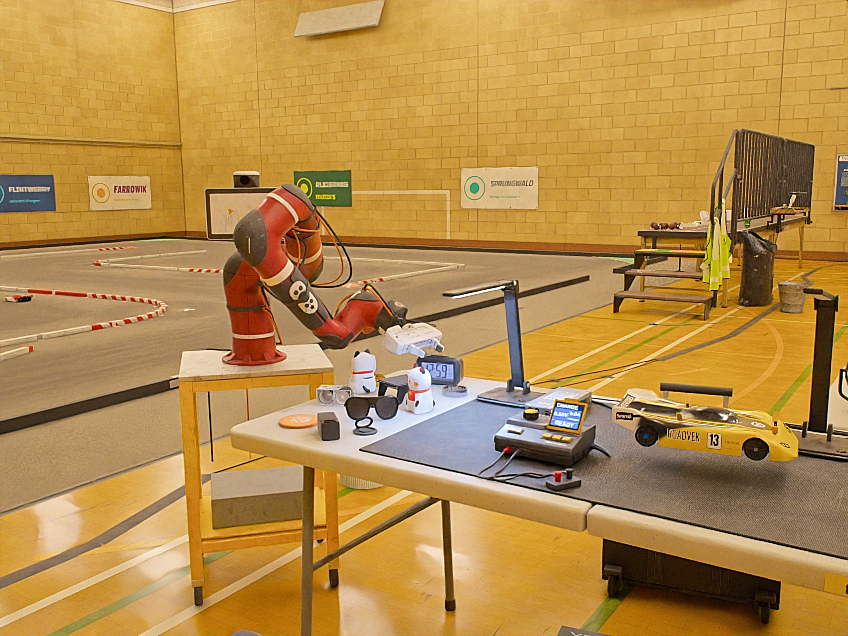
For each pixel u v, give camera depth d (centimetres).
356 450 174.1
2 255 1630.8
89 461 389.2
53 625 243.8
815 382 171.9
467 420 194.2
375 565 280.4
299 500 264.4
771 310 827.8
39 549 295.5
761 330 719.2
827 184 1328.3
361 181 1862.1
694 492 147.4
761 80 1361.2
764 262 850.1
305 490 188.6
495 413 199.9
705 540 129.4
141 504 336.7
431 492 158.8
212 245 1855.4
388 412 196.5
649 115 1473.8
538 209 1623.9
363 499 339.7
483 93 1655.3
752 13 1354.2
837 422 190.8
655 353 625.7
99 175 1988.4
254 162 2042.3
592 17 1506.6
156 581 270.3
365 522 316.4
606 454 165.6
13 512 329.6
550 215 1611.2
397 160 1797.8
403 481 162.3
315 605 253.9
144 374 570.7
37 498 343.0
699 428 153.2
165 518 322.2
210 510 273.9
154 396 509.9
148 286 1086.4
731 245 825.3
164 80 2123.7
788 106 1344.0
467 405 207.4
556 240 1611.7
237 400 498.2
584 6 1512.1
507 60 1615.0
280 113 1970.2
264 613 249.5
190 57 2116.6
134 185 2071.6
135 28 2038.1
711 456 166.8
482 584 266.2
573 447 159.9
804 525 132.8
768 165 948.7
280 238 212.2
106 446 411.6
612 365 586.2
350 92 1843.2
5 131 1786.2
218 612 250.3
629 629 238.4
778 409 467.7
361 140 1845.4
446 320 786.9
